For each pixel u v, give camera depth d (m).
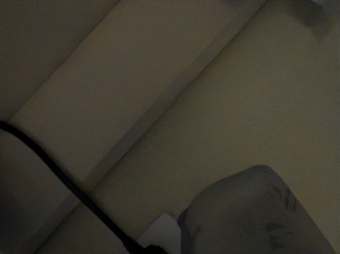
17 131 0.653
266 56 0.655
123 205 0.653
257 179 0.090
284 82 0.640
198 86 0.669
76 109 0.683
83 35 0.708
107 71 0.686
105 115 0.669
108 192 0.663
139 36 0.687
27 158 0.683
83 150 0.664
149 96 0.659
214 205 0.089
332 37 0.639
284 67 0.645
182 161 0.648
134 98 0.664
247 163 0.625
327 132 0.609
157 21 0.686
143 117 0.656
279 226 0.079
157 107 0.661
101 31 0.706
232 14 0.659
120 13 0.705
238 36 0.673
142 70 0.672
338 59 0.629
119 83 0.676
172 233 0.620
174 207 0.634
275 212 0.083
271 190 0.089
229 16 0.660
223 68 0.667
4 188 0.680
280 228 0.078
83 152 0.663
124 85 0.673
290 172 0.608
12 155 0.691
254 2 0.663
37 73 0.698
